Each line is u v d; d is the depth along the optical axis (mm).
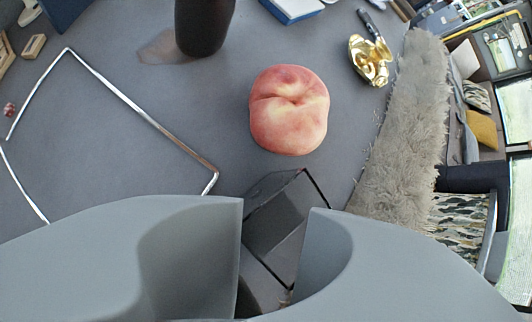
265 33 236
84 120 152
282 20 240
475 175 597
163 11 185
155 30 183
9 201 94
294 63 248
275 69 158
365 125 288
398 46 375
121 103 170
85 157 153
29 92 110
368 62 286
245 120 219
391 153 273
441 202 793
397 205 215
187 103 197
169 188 187
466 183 666
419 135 248
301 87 159
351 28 306
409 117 278
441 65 324
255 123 168
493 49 776
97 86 158
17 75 91
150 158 181
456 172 722
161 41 185
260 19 234
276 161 230
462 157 956
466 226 581
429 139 264
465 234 558
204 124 203
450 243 605
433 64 327
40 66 115
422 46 369
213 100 208
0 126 83
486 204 515
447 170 790
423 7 1521
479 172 578
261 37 233
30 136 117
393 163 262
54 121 134
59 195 136
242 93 220
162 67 187
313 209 68
